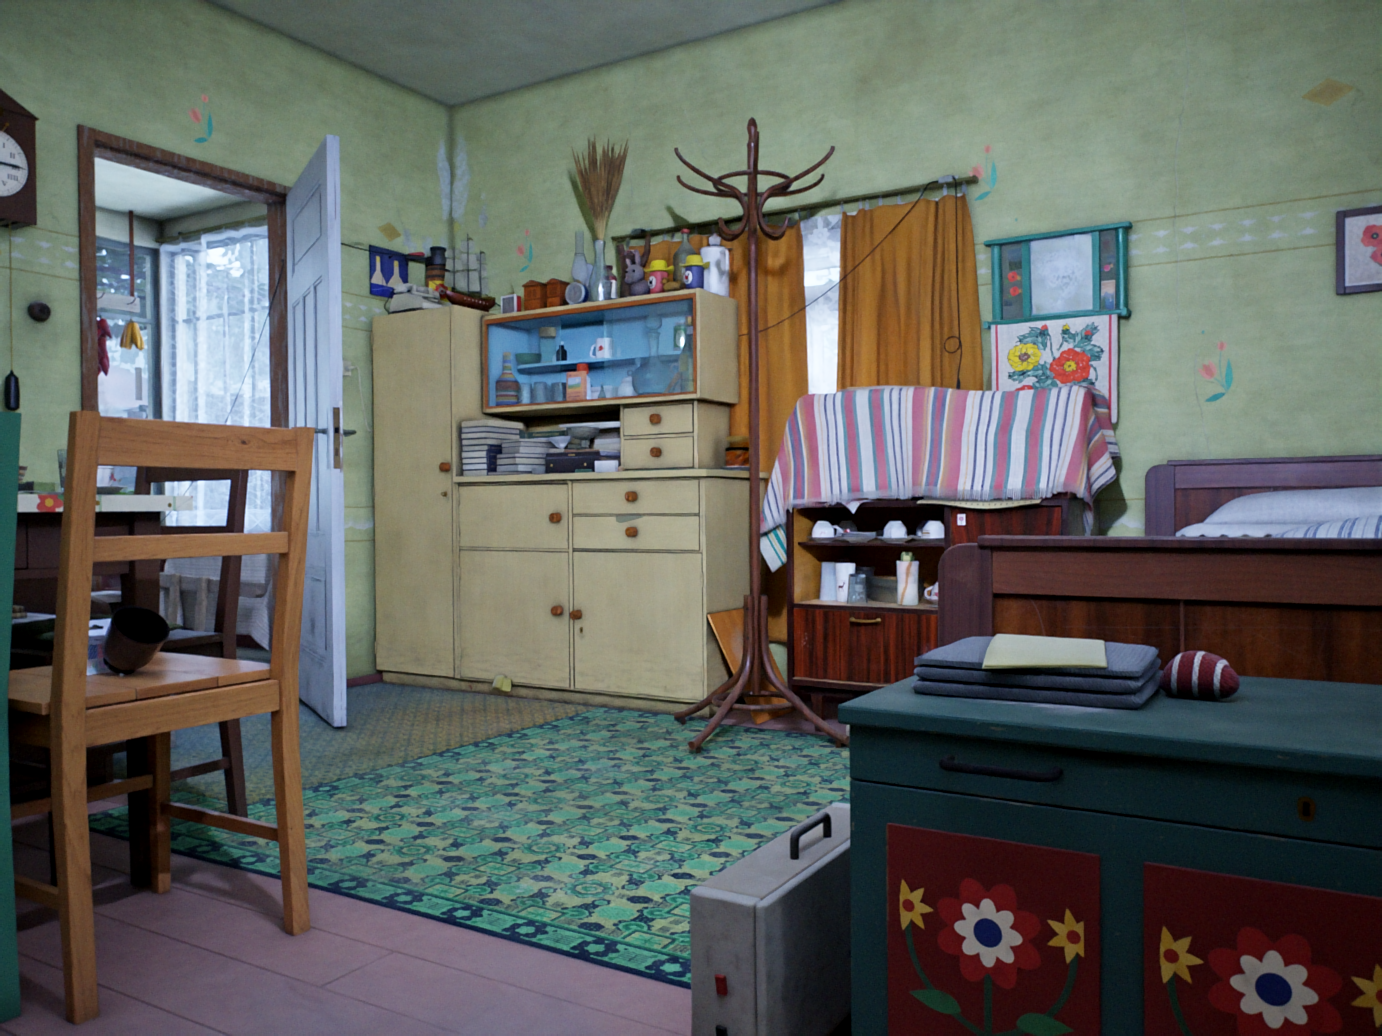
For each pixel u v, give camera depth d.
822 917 1.349
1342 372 3.123
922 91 3.762
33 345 3.364
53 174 3.416
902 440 3.287
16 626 2.223
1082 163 3.488
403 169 4.675
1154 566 1.515
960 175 3.697
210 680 1.756
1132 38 3.405
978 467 3.151
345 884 2.064
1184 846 1.018
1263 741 0.988
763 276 4.044
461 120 4.881
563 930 1.829
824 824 1.453
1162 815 1.028
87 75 3.508
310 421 3.827
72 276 3.466
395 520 4.418
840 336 3.895
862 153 3.881
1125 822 1.045
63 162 3.443
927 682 1.245
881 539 3.354
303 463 1.818
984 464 3.144
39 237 3.379
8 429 1.509
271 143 4.105
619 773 2.912
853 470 3.373
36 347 3.371
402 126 4.670
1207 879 1.005
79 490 1.504
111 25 3.576
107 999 1.596
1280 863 0.977
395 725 3.589
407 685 4.428
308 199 3.788
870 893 1.184
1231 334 3.271
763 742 3.282
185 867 2.186
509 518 4.101
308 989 1.623
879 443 3.343
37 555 1.920
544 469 4.111
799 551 3.499
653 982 1.638
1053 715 1.118
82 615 1.529
